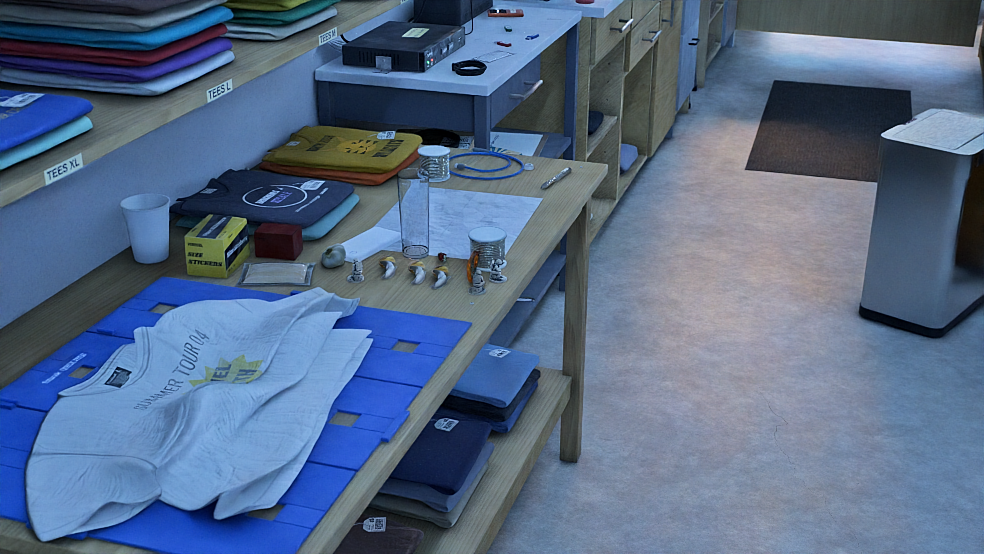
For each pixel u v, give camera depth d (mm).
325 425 1706
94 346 1919
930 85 6324
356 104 2998
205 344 1847
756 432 3168
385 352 1908
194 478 1566
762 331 3704
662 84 4944
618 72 4244
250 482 1502
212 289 2120
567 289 2849
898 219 3617
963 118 3746
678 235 4409
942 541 2744
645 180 4950
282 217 2317
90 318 2023
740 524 2798
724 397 3334
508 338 3362
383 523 2212
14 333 1971
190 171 2492
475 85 2852
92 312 2044
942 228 3536
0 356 1899
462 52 3136
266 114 2771
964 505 2873
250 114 2700
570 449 3018
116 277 2176
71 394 1774
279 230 2247
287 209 2370
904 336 3680
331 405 1744
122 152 2256
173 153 2422
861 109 5893
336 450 1647
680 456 3060
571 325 2883
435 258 2264
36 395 1777
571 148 3759
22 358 1893
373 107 2987
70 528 1459
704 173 5034
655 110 4866
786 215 4600
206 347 1842
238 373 1775
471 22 3461
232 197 2432
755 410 3271
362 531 2194
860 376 3448
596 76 4274
